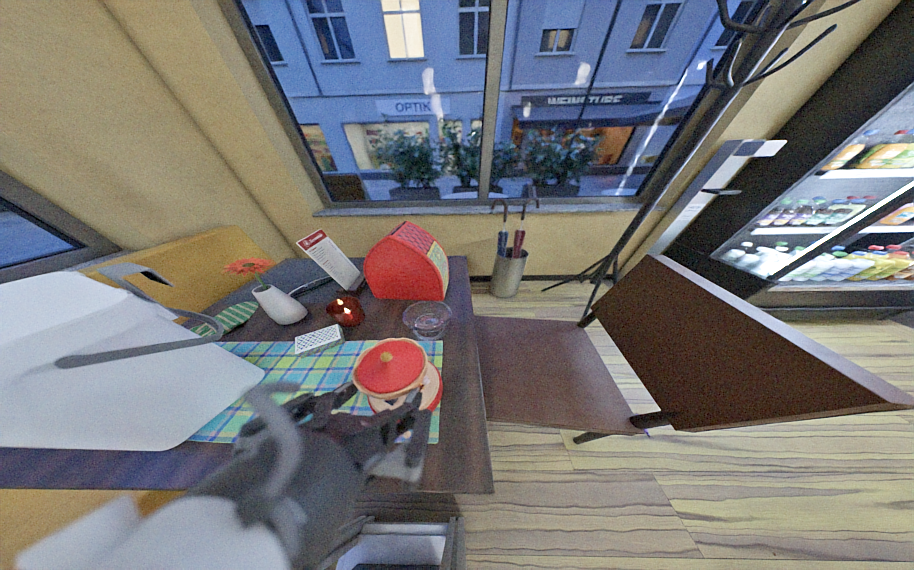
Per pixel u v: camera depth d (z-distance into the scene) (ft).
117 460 0.875
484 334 2.449
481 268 5.419
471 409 1.019
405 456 0.441
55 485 0.812
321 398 0.634
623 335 1.862
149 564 0.201
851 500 2.082
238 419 1.001
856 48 2.552
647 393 3.033
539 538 1.919
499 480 2.264
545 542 1.898
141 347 0.709
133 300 0.695
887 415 2.723
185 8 2.364
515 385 1.907
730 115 3.114
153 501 1.374
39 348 0.558
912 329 3.960
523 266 4.419
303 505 0.291
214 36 2.568
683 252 4.541
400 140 10.213
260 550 0.236
